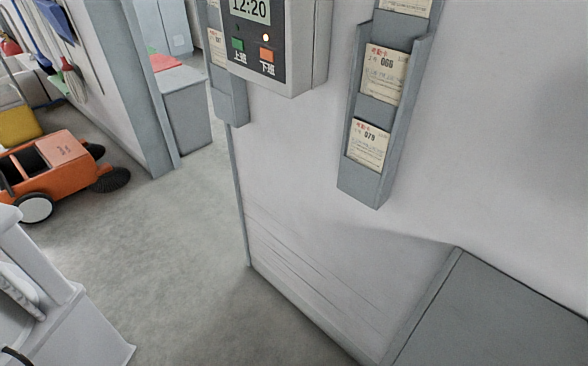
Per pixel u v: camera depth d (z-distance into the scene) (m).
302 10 0.522
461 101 0.506
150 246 1.704
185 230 1.788
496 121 0.485
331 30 0.608
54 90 2.842
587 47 0.376
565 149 0.441
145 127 1.892
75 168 1.888
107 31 1.521
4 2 2.743
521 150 0.480
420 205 0.667
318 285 1.189
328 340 1.347
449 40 0.475
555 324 0.528
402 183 0.671
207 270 1.596
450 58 0.486
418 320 0.532
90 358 1.081
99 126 2.526
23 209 1.717
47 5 1.594
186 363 1.277
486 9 0.425
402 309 0.893
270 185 1.070
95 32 1.497
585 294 0.519
